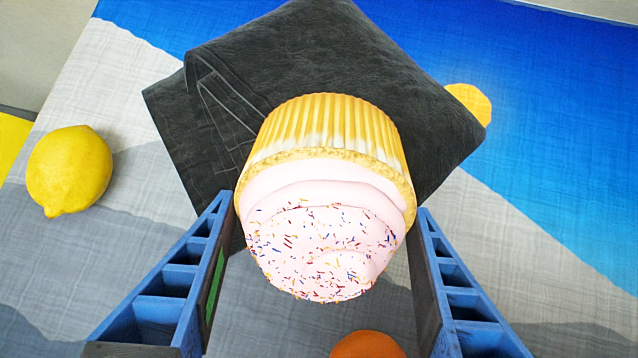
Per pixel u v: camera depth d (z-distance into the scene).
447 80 0.412
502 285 0.352
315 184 0.140
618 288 0.353
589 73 0.418
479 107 0.403
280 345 0.334
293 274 0.152
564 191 0.379
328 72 0.375
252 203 0.151
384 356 0.299
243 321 0.339
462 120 0.369
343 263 0.145
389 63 0.377
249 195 0.151
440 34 0.429
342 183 0.140
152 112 0.376
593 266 0.358
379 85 0.371
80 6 0.667
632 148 0.393
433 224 0.161
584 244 0.364
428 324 0.136
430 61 0.418
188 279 0.133
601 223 0.370
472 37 0.428
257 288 0.348
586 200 0.376
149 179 0.375
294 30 0.380
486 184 0.379
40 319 0.337
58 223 0.360
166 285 0.135
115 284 0.346
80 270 0.349
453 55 0.421
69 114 0.390
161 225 0.362
